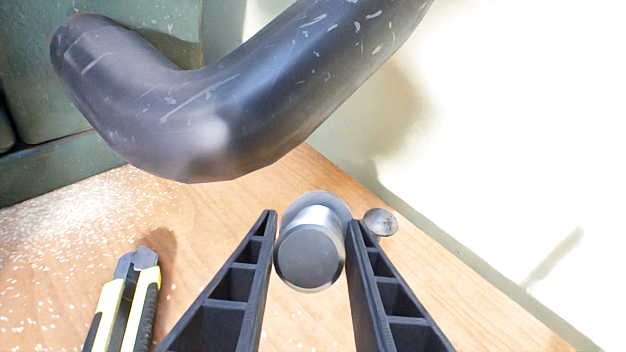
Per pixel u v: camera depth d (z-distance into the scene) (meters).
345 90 0.216
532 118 0.310
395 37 0.226
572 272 0.333
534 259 0.355
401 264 0.328
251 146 0.191
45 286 0.250
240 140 0.187
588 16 0.256
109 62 0.205
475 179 0.369
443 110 0.366
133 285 0.248
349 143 0.476
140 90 0.190
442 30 0.336
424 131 0.390
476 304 0.311
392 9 0.215
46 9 0.231
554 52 0.280
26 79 0.246
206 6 0.586
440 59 0.348
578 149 0.293
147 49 0.224
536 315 0.376
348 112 0.457
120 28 0.238
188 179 0.206
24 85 0.247
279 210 0.349
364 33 0.207
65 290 0.251
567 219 0.320
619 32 0.247
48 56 0.248
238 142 0.187
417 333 0.075
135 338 0.220
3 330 0.221
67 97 0.273
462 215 0.396
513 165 0.336
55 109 0.272
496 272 0.392
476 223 0.387
